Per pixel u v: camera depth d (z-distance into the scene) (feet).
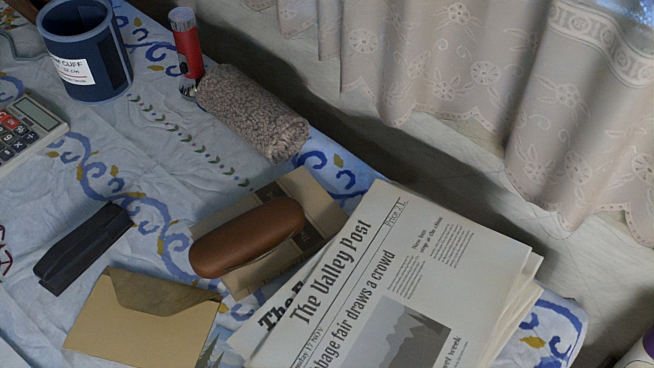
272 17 3.536
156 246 2.761
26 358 2.446
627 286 2.930
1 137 3.060
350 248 2.458
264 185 2.968
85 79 3.146
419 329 2.248
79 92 3.225
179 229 2.815
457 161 3.243
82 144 3.126
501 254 2.441
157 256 2.730
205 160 3.062
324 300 2.317
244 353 2.208
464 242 2.475
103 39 3.040
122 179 2.989
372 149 3.729
